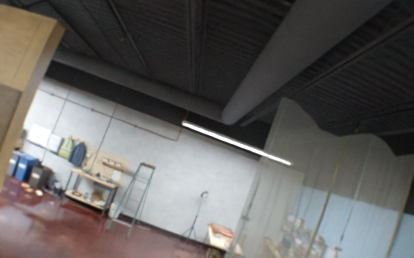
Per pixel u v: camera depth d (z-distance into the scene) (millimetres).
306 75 3457
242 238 6775
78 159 6660
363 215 4233
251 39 3076
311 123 5724
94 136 6862
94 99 6931
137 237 5775
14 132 1778
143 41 4514
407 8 1626
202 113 4309
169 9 3044
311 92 4025
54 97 6855
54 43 1867
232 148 7097
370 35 2179
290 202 7103
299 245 5892
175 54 4546
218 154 7059
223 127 7121
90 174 6437
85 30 4919
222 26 3055
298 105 4796
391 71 2527
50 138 6626
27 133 6732
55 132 6793
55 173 6717
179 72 5600
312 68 3254
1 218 3937
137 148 6920
